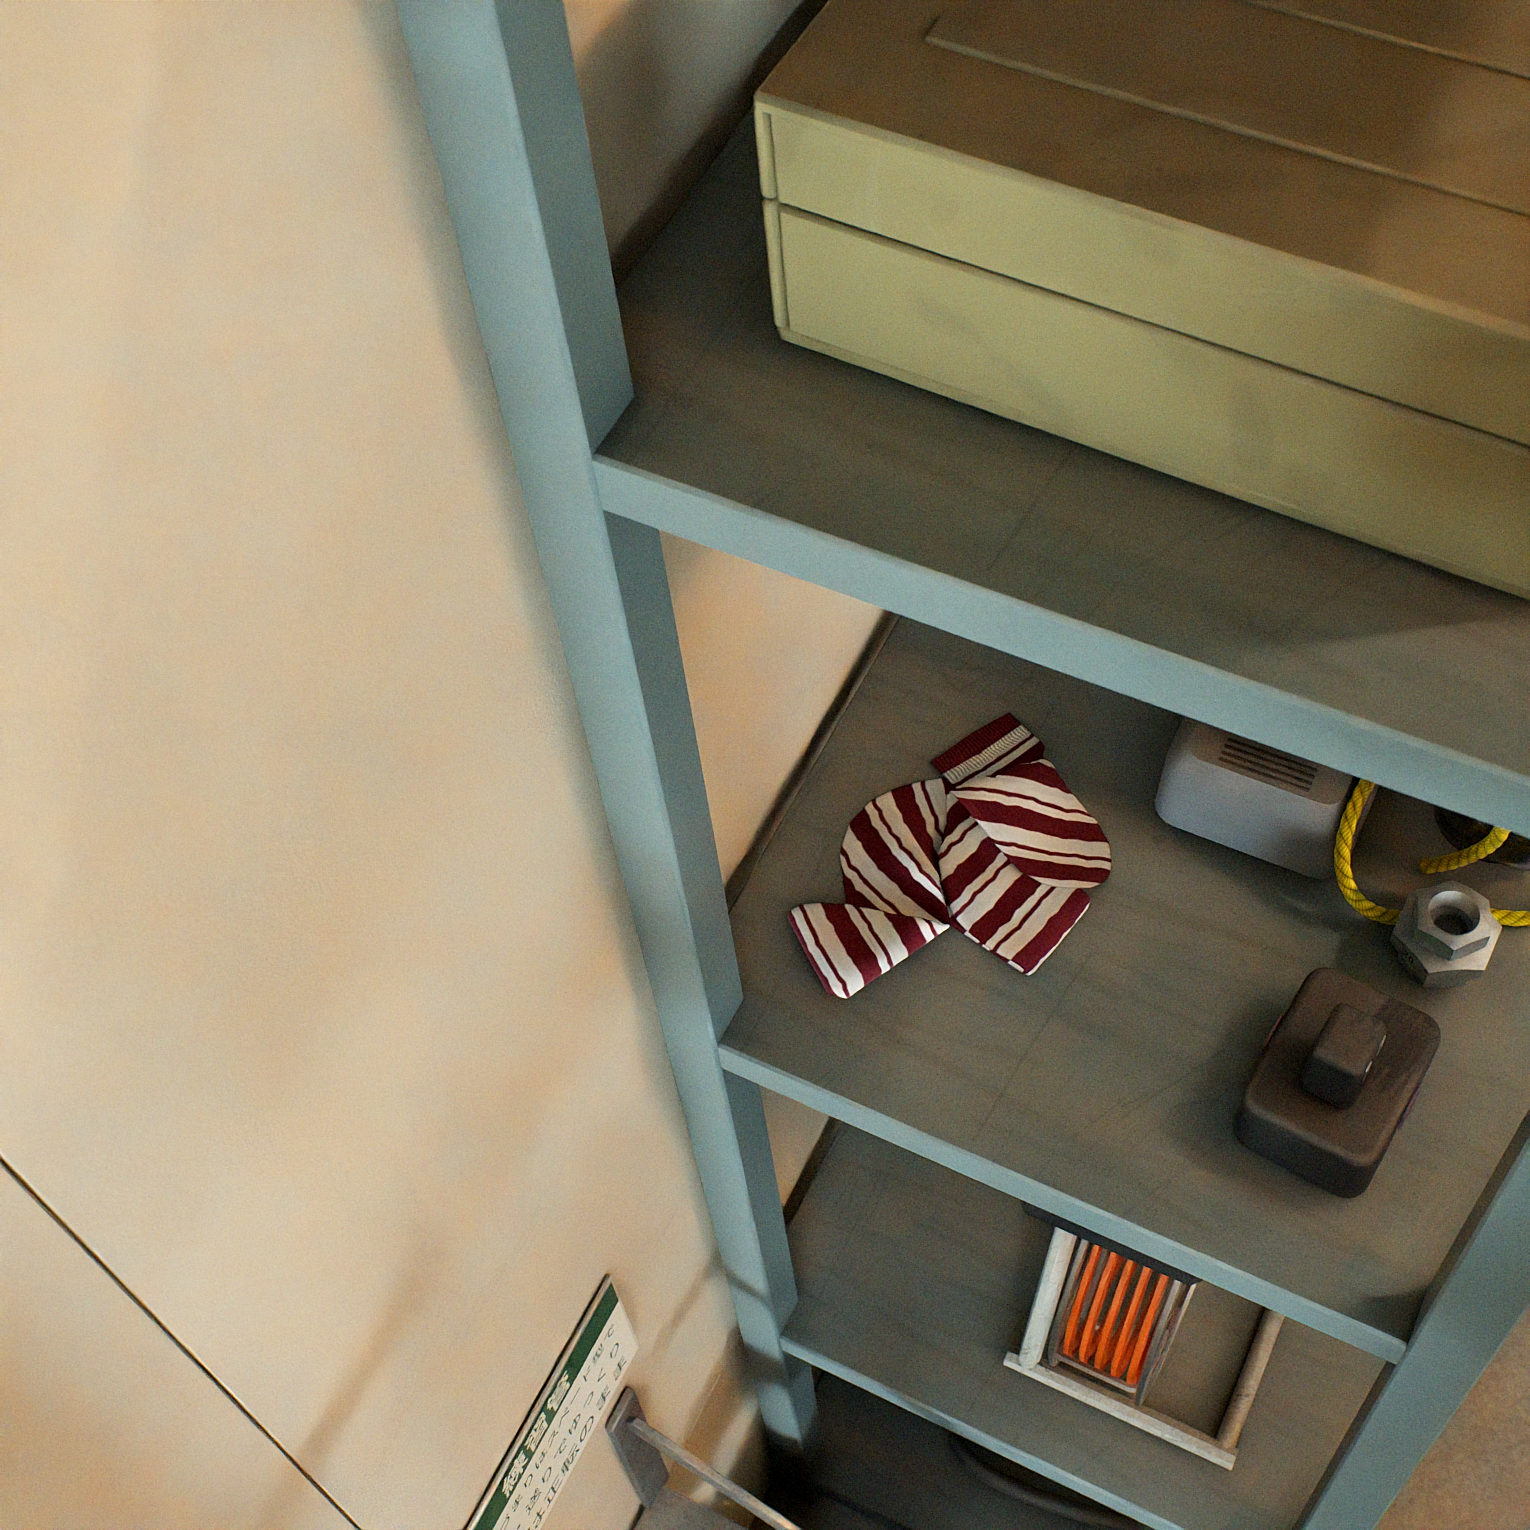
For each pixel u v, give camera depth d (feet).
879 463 2.335
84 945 2.056
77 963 2.055
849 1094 3.583
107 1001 2.127
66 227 1.682
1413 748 2.091
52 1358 2.274
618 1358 4.247
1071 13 2.183
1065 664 2.257
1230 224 1.994
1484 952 3.525
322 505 2.168
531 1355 3.786
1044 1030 3.623
